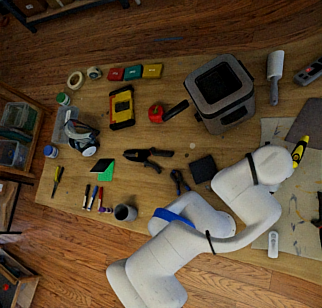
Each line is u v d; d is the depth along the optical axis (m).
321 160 0.835
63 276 2.336
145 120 1.222
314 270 0.792
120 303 2.003
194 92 0.899
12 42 3.681
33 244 2.608
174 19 2.285
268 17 1.863
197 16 2.167
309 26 1.728
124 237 2.102
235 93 0.823
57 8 2.929
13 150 2.640
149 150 1.160
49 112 2.823
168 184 1.098
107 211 1.168
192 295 1.747
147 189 1.144
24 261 2.627
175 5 2.311
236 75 0.831
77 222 2.378
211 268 1.722
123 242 2.097
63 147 1.465
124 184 1.210
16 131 2.480
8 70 3.557
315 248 0.798
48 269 2.442
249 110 0.912
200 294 1.722
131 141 1.238
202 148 1.055
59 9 2.904
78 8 2.785
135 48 2.446
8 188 2.685
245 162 0.455
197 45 2.112
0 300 2.223
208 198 1.003
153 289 0.474
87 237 2.288
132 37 2.496
